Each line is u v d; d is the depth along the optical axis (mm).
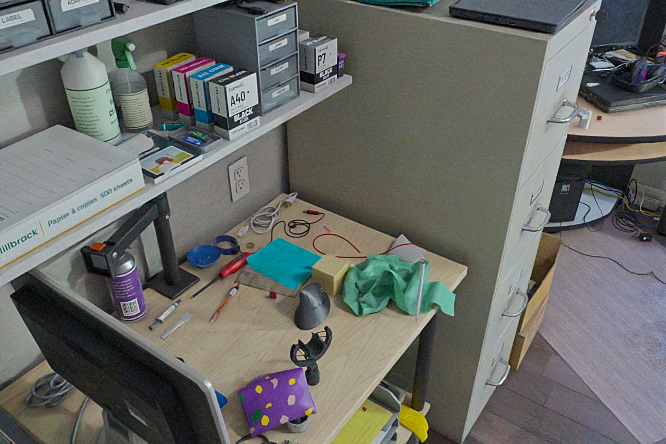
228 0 1196
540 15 1190
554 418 1994
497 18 1203
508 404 2041
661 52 2598
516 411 2018
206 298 1401
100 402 969
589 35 1410
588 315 2386
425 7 1319
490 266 1487
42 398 1143
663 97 2204
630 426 1964
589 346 2251
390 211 1597
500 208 1386
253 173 1657
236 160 1576
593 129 2080
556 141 1513
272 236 1598
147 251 1419
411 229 1584
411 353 1834
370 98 1453
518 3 1260
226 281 1450
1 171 945
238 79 1107
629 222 2905
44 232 877
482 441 1924
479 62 1242
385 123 1464
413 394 1752
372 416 1609
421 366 1664
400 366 1898
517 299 1841
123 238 1183
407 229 1592
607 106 2172
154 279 1445
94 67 1029
